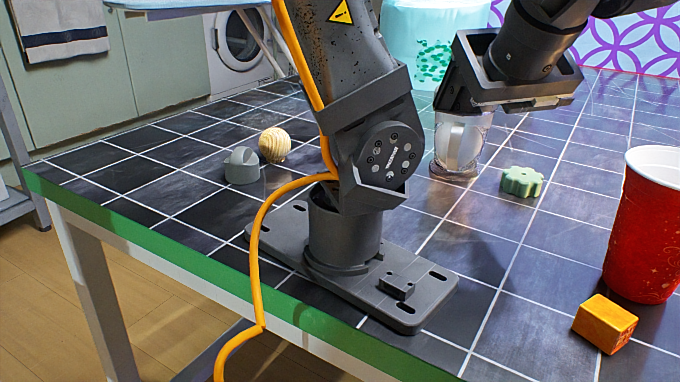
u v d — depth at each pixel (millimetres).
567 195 506
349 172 306
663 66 989
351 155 308
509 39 368
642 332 328
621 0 336
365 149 300
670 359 307
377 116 302
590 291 365
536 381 288
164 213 449
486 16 831
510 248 414
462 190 510
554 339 319
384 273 361
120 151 574
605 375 293
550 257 404
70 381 1092
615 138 665
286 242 394
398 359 313
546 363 301
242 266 380
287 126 668
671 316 343
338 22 265
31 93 1809
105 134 2201
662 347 316
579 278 379
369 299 334
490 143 634
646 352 311
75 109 1978
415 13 797
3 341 1192
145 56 2197
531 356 305
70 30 1809
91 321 647
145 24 2150
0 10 1643
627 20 990
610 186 529
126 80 2147
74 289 1374
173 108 2505
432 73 836
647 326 333
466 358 302
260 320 305
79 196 477
